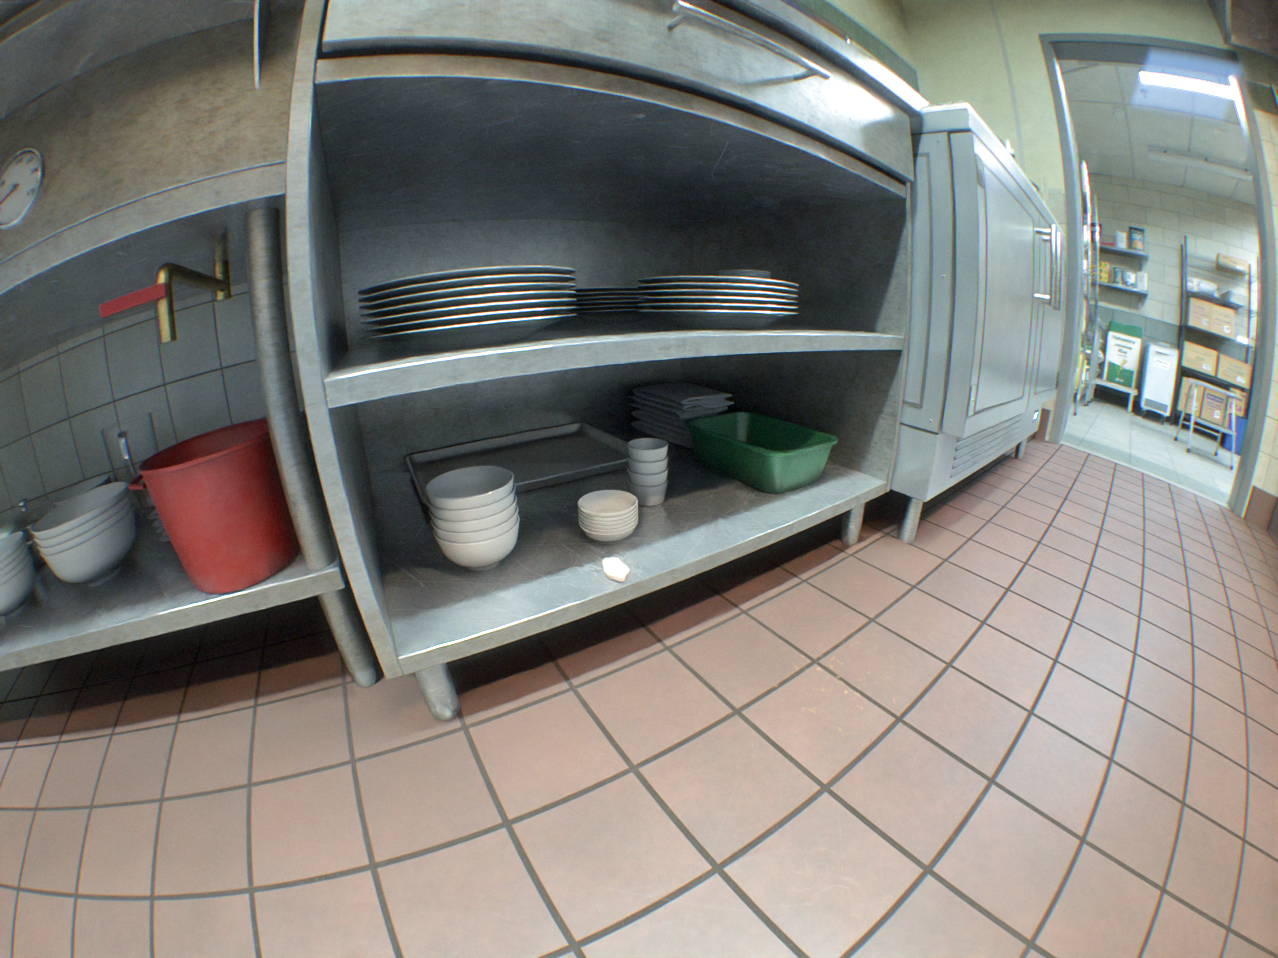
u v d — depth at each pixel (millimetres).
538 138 467
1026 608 636
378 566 565
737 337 529
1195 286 1734
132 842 230
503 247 972
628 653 651
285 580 462
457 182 609
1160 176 1660
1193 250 1724
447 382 381
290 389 422
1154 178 1764
